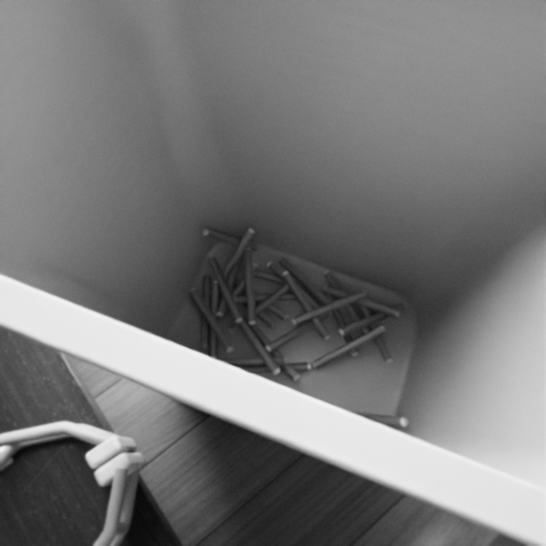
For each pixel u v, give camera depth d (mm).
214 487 509
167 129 401
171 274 513
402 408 512
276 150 418
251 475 514
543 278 296
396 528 494
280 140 403
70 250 327
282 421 131
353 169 401
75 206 316
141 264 437
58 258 317
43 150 271
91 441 394
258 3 291
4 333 474
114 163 343
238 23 310
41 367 461
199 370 136
